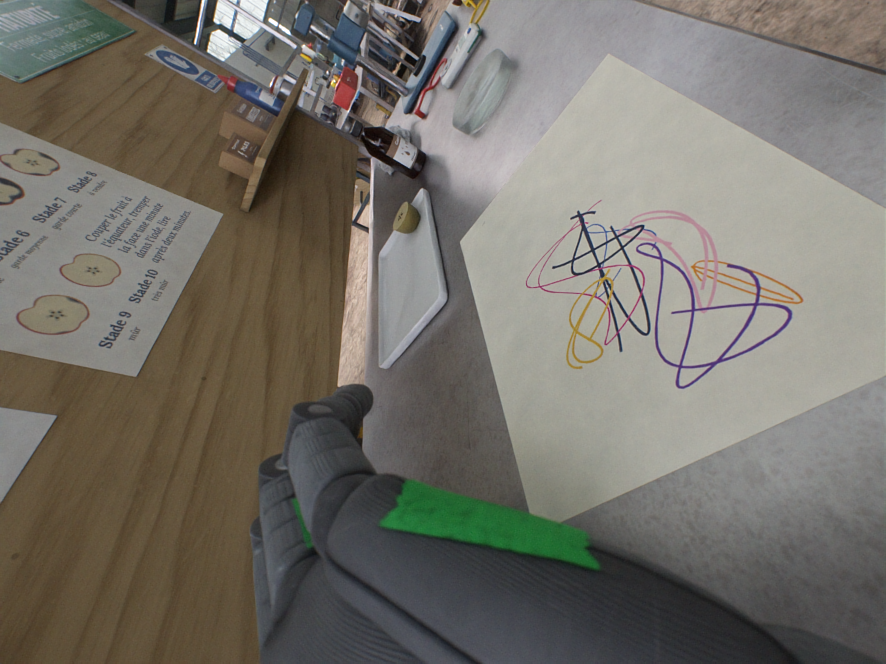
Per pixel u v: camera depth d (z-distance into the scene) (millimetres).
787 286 223
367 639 55
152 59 1010
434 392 517
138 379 510
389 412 614
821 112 237
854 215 208
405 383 599
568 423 319
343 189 1158
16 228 542
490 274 494
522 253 451
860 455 178
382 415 632
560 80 505
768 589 189
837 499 180
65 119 717
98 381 483
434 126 912
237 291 694
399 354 641
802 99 249
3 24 776
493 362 430
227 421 541
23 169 604
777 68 269
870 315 190
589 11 500
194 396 537
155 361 537
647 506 248
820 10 1131
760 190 252
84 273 556
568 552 51
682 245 285
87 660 343
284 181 1003
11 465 392
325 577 64
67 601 358
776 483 199
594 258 354
